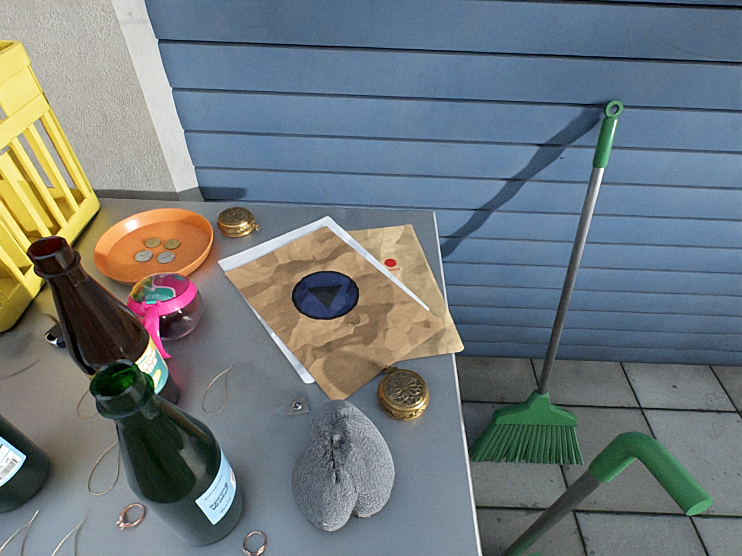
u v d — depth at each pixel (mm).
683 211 997
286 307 592
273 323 571
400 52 773
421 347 552
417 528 407
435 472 444
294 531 403
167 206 750
